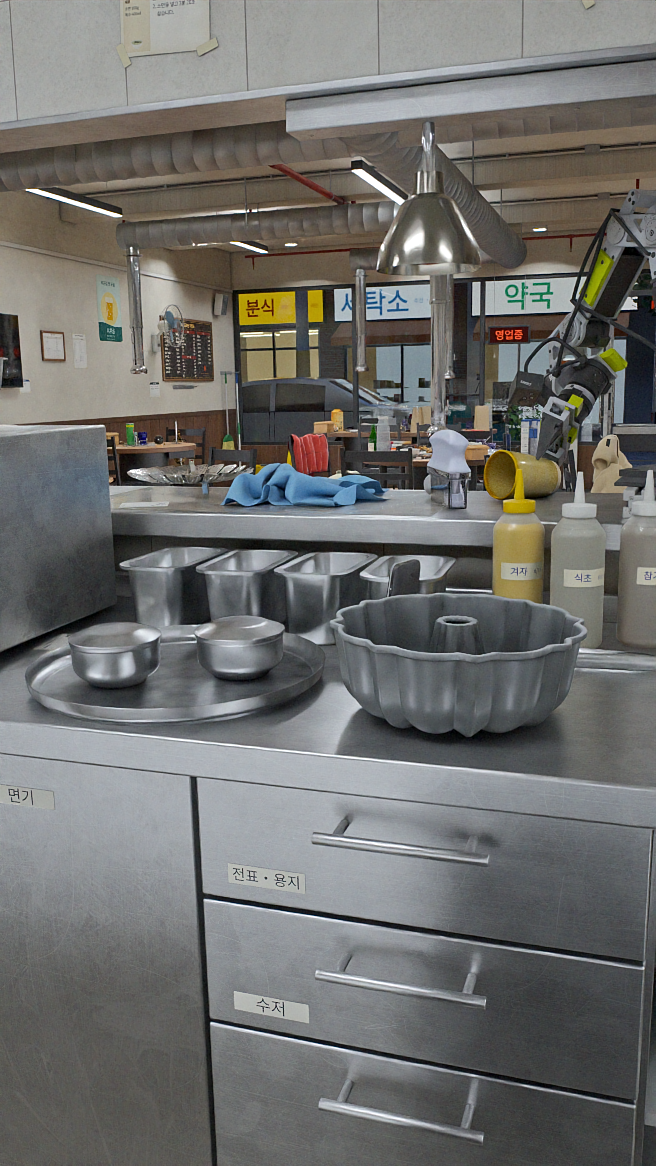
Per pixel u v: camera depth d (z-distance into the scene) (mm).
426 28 1308
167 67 1430
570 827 873
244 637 1096
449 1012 949
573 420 1597
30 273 7771
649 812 818
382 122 1372
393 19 1319
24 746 1009
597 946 888
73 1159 1148
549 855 885
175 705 1041
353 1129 1013
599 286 1551
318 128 1400
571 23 1252
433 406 6311
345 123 1386
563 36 1258
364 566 1310
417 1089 978
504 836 895
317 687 1103
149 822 1015
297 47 1366
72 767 1032
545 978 910
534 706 919
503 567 1268
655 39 1226
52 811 1052
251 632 1105
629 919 873
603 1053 907
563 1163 943
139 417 9551
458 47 1300
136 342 7996
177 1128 1087
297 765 913
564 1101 929
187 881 1015
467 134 4523
